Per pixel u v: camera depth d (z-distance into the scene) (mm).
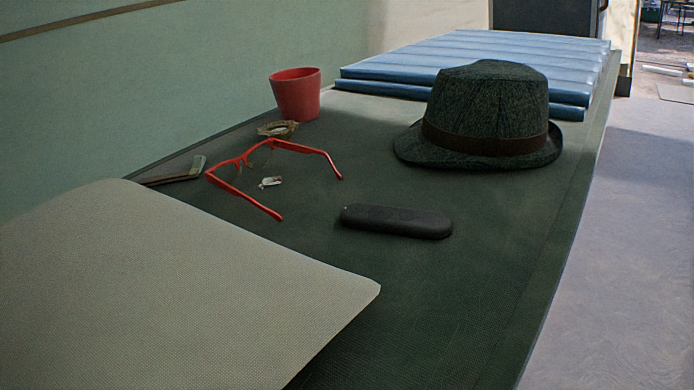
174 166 654
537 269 359
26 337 199
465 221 450
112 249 276
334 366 287
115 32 625
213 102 868
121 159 712
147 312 228
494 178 534
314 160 637
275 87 760
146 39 682
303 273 293
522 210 456
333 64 1221
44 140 577
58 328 206
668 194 1184
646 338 707
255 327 245
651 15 5968
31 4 484
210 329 231
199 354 217
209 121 876
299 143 708
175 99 779
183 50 759
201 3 759
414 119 776
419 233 423
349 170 596
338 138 716
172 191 574
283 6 962
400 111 826
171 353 210
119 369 192
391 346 301
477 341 295
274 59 992
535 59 970
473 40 1278
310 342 260
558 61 942
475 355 282
